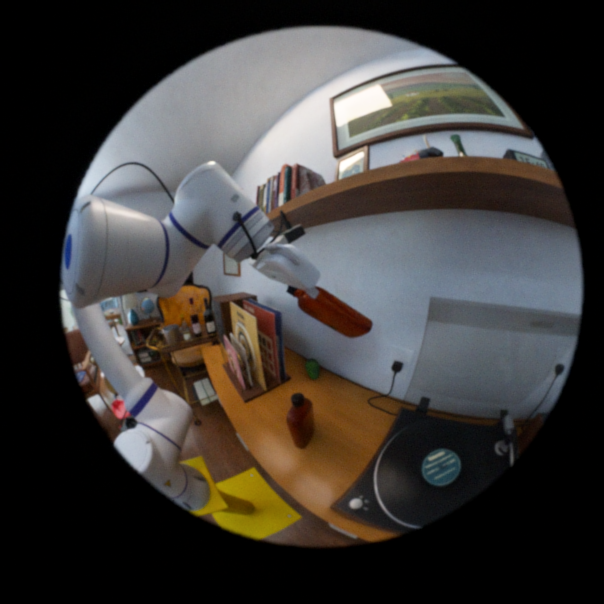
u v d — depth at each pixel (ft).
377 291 1.544
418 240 1.190
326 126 1.557
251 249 0.700
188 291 4.789
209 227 0.573
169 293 0.569
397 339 1.437
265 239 0.777
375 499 0.257
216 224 0.571
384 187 0.822
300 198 1.214
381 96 0.858
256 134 2.825
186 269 0.604
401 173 0.652
